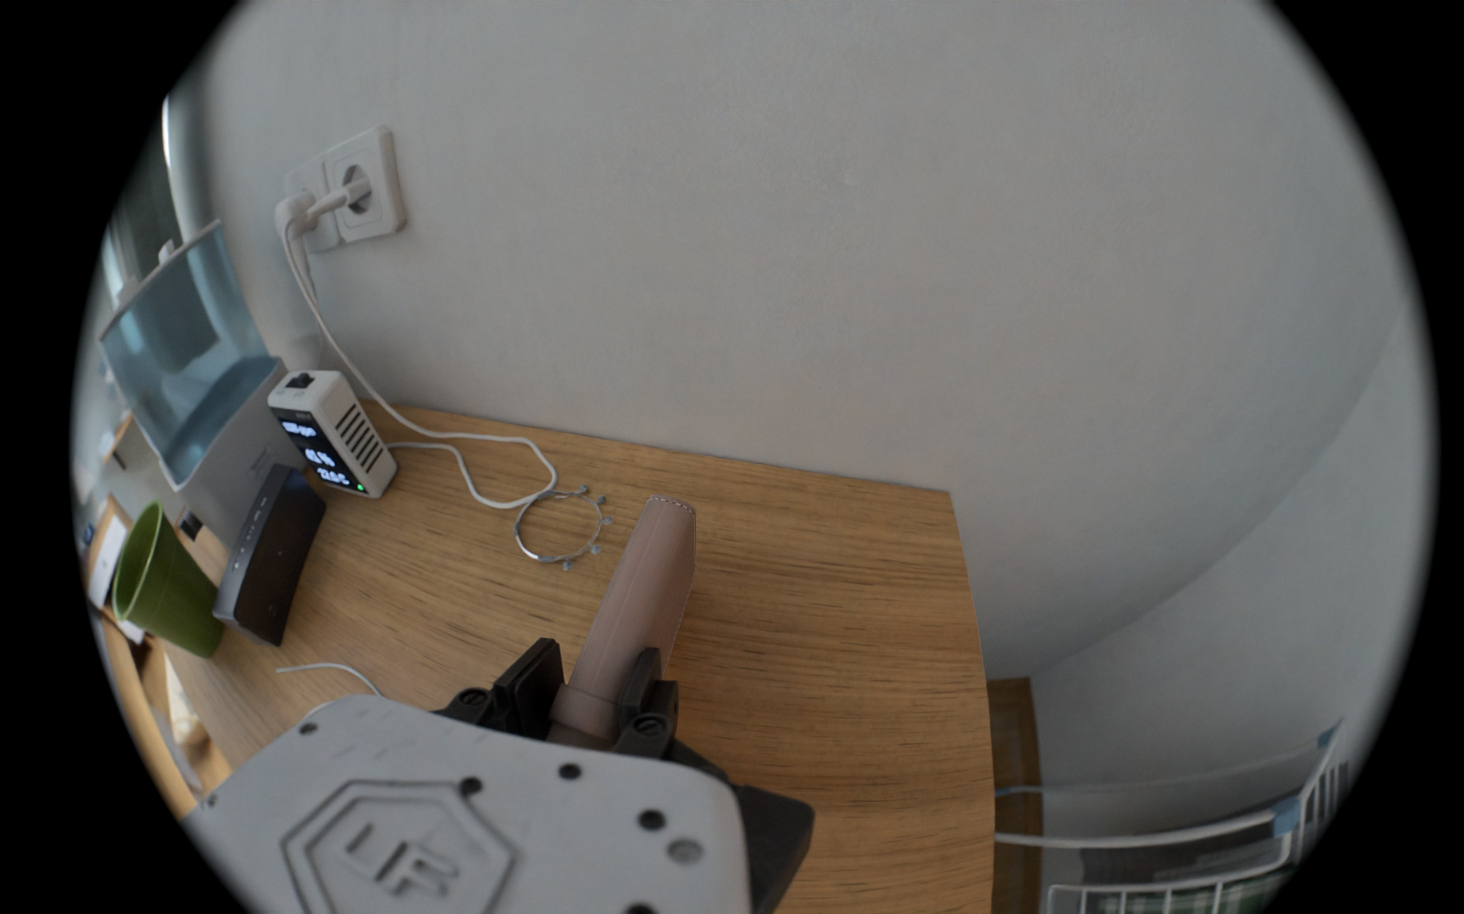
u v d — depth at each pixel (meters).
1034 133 0.128
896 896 0.117
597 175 0.173
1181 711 0.369
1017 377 0.234
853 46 0.118
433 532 0.232
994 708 0.858
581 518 0.262
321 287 0.213
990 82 0.116
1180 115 0.082
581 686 0.112
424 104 0.127
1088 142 0.121
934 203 0.168
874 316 0.221
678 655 0.209
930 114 0.136
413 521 0.233
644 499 0.280
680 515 0.167
